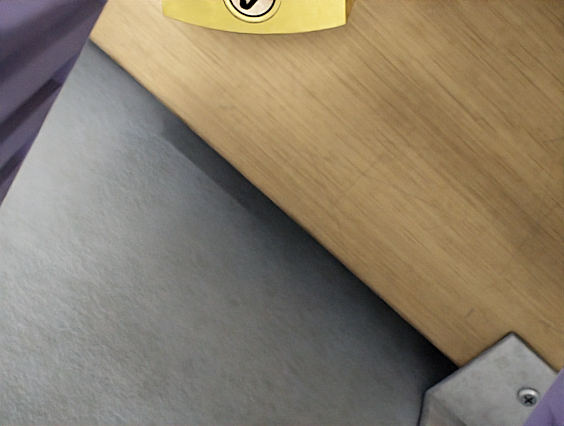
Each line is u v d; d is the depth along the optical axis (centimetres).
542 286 33.6
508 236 33.0
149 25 32.0
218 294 32.6
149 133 34.9
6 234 28.3
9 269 27.6
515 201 32.4
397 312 35.4
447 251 33.7
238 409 30.3
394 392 35.7
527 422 8.0
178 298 31.3
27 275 27.9
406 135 32.0
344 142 32.6
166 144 35.2
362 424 33.6
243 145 33.3
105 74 35.2
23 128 6.4
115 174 32.6
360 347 35.8
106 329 28.7
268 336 33.0
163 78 32.8
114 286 29.8
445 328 35.1
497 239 33.1
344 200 33.6
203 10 24.5
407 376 36.7
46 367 26.6
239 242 34.7
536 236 32.8
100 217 31.1
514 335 34.5
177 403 28.9
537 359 34.6
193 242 33.2
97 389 27.3
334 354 34.7
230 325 32.1
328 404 33.0
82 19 6.4
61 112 32.6
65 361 27.1
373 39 30.8
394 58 30.9
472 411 36.2
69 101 33.1
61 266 28.9
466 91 31.0
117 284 29.9
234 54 31.9
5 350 26.1
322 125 32.4
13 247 28.2
